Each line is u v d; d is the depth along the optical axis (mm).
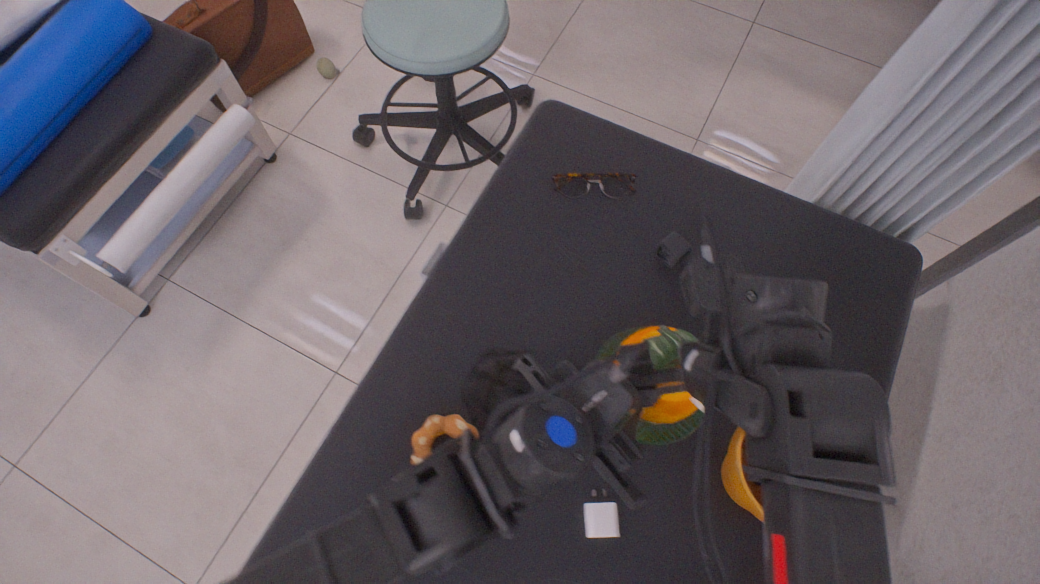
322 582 350
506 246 885
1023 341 745
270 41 1826
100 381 1531
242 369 1542
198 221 1625
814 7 2076
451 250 885
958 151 880
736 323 414
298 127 1869
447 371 806
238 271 1660
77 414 1495
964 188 924
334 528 372
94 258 1540
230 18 1687
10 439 1470
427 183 1778
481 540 404
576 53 1991
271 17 1778
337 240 1699
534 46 2005
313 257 1677
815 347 380
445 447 447
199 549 1364
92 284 1386
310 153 1827
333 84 1941
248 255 1681
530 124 983
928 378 916
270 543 719
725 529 721
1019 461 660
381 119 1699
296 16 1844
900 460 886
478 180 1781
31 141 1229
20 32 1362
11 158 1208
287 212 1739
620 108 1892
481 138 1702
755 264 871
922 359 958
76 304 1622
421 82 1942
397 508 398
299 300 1622
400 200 1754
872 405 323
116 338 1580
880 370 803
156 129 1365
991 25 703
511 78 1947
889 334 825
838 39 2012
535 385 543
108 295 1444
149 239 1335
